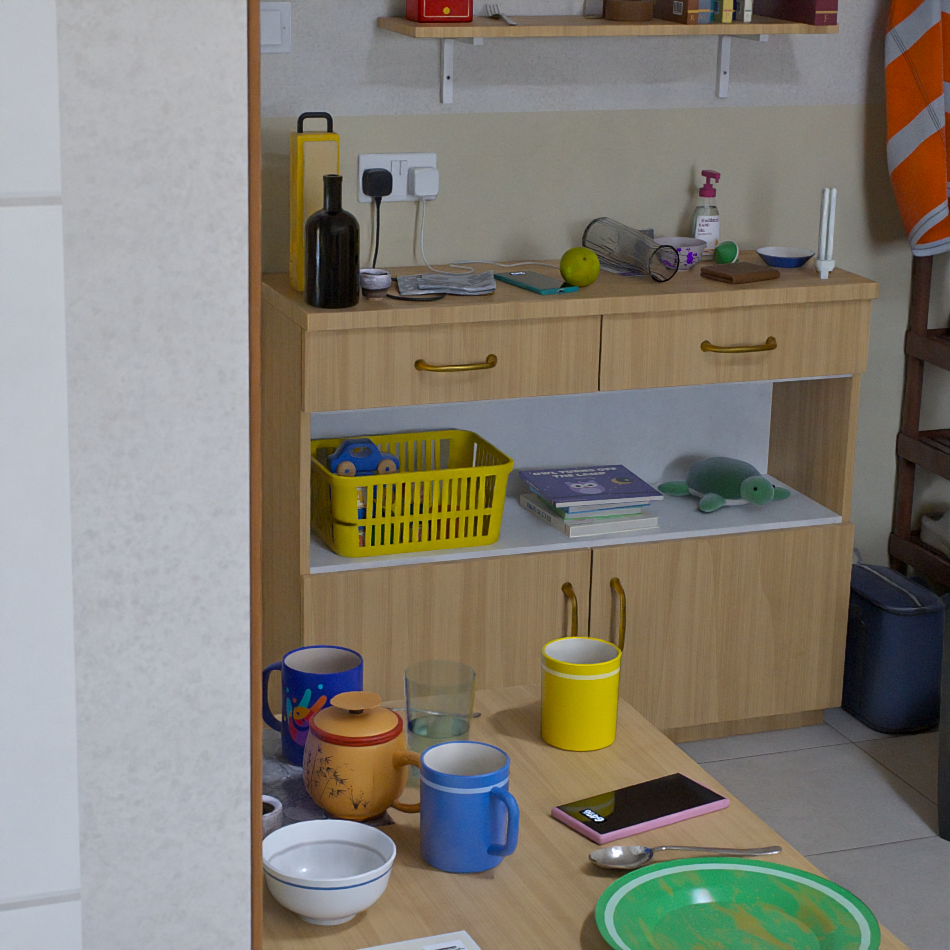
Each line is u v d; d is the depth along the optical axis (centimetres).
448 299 372.7
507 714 235.9
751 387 430.9
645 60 406.5
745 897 195.2
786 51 416.2
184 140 88.1
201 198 89.0
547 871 200.7
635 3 386.9
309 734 208.5
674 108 411.1
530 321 375.6
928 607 419.3
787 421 428.0
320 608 376.2
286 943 186.7
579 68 402.3
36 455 89.5
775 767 407.6
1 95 85.1
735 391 429.8
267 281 383.4
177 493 92.1
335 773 205.7
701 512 411.4
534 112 401.5
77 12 85.3
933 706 423.4
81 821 94.5
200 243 89.5
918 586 430.6
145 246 88.7
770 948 187.2
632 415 423.2
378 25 385.9
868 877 365.7
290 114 385.4
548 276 393.8
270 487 388.7
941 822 379.9
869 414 444.6
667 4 391.6
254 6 87.7
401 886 197.2
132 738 94.3
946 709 374.9
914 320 438.8
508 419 414.1
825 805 392.2
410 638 383.8
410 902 194.3
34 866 94.3
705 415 428.9
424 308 366.0
